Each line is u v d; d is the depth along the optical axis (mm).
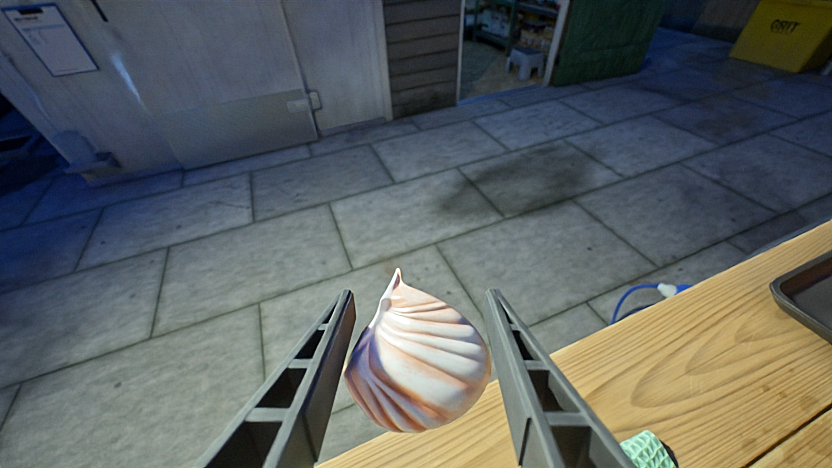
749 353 314
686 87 2968
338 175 2177
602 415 281
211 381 1211
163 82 1921
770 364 305
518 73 3295
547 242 1646
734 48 3442
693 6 4086
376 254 1639
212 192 2100
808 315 316
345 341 108
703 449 260
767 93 2798
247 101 2157
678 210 1774
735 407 281
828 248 403
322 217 1868
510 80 3291
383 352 106
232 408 1139
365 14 2171
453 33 2486
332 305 111
